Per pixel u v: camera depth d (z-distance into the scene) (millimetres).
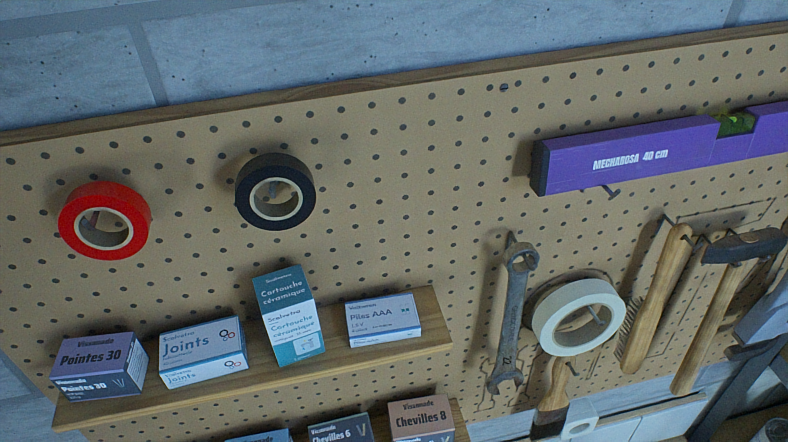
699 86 502
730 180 606
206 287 532
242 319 576
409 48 443
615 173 506
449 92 446
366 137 457
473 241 576
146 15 381
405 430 706
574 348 687
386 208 516
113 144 408
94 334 541
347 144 457
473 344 713
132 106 422
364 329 547
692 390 1075
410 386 750
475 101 457
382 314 560
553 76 458
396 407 730
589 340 687
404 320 554
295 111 425
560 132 502
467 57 460
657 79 485
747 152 528
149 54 400
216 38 402
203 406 669
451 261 590
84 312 518
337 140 452
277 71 430
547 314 641
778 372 955
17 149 393
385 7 415
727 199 629
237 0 389
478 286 631
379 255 558
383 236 541
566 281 665
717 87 508
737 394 1064
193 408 667
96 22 377
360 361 539
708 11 484
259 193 471
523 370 793
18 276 471
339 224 516
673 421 1099
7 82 387
